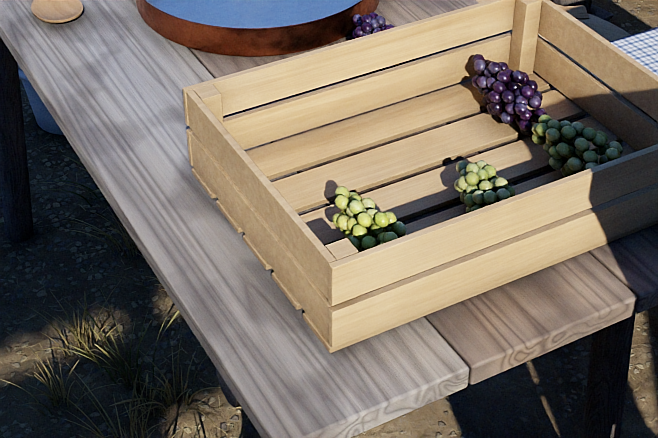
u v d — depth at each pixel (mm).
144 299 2344
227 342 1212
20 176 2391
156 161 1455
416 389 1161
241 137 1438
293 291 1241
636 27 3159
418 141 1472
